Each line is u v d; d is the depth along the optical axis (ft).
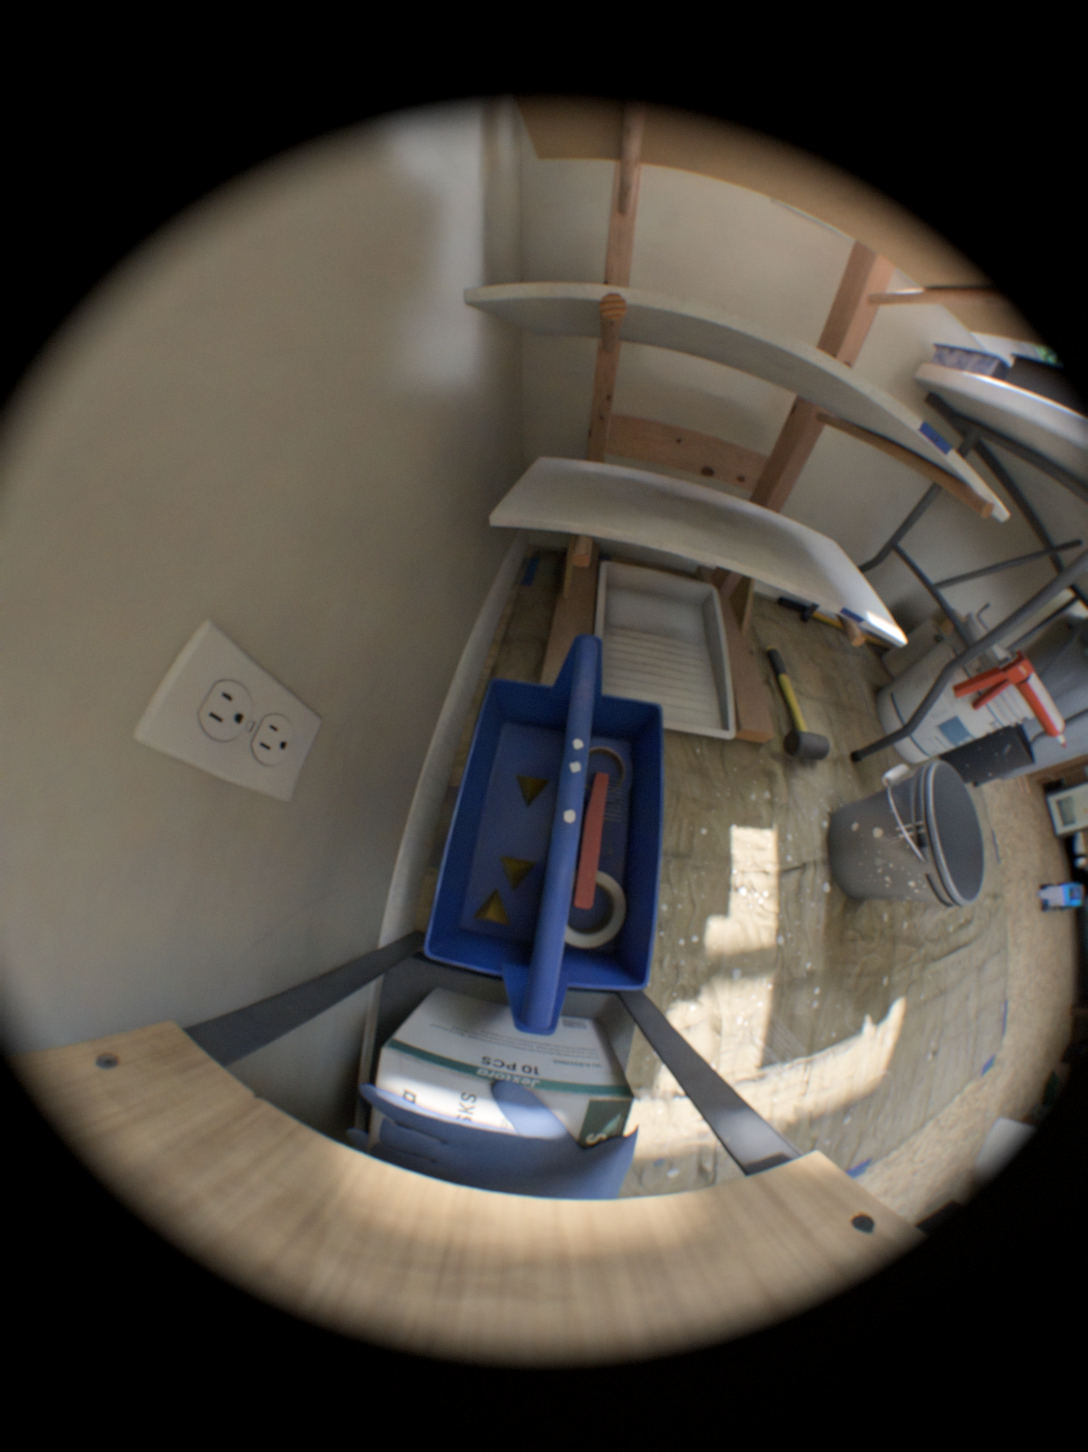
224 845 0.354
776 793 1.524
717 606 1.921
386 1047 0.438
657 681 1.843
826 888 1.236
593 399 1.081
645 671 1.871
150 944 0.170
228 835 0.365
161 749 0.233
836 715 1.807
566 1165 0.292
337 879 0.711
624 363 1.098
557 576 2.332
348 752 0.748
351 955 0.750
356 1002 0.737
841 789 1.530
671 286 0.578
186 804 0.282
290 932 0.501
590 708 0.851
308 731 0.564
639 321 0.387
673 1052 0.454
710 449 1.334
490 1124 0.356
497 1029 0.651
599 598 1.911
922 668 1.363
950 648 1.071
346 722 0.724
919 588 1.584
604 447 1.333
